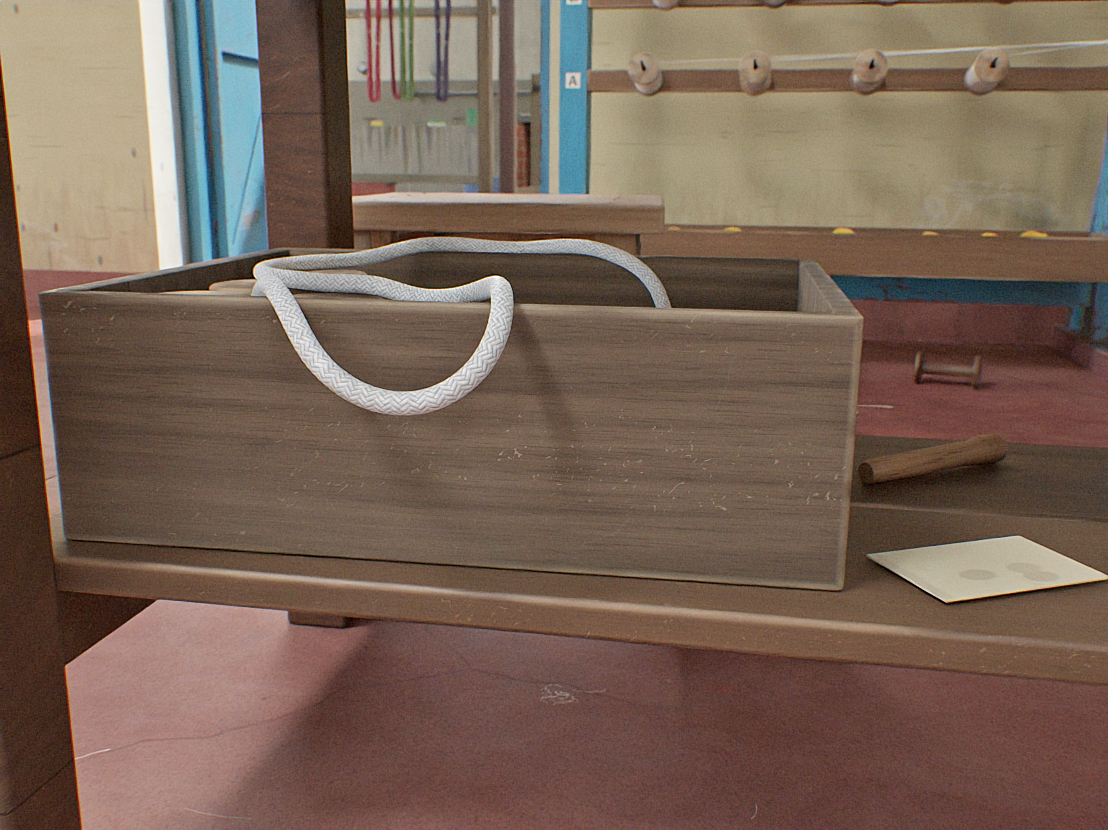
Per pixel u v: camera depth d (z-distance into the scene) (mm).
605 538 518
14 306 500
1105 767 730
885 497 652
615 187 2578
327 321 516
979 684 845
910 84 2127
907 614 483
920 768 727
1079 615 483
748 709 803
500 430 514
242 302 520
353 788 698
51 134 2828
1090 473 707
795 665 874
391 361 515
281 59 829
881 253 2018
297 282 621
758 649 483
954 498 651
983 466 721
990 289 2194
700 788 701
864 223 2488
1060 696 827
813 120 2459
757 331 484
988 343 2465
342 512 537
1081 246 1949
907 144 2432
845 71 2144
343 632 928
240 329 523
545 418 509
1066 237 1953
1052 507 636
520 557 527
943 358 2269
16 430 506
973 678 855
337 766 723
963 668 467
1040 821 669
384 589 513
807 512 500
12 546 508
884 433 1631
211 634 922
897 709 805
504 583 514
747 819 668
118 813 669
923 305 2503
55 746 547
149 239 2842
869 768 726
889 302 2517
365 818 666
